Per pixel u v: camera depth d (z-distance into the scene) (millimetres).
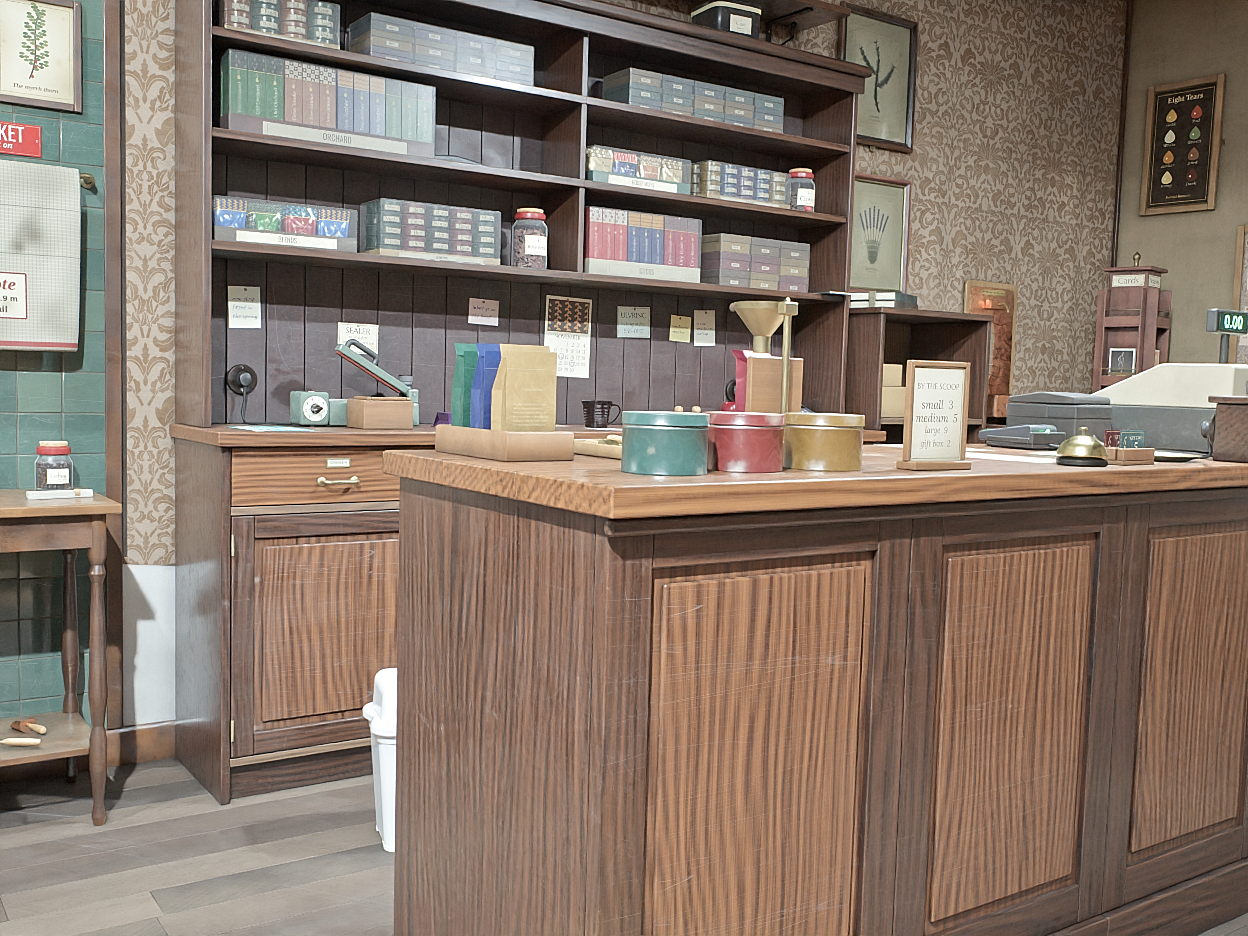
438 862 1880
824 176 4191
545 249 3511
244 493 2832
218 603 2841
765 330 2143
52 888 2384
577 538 1524
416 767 1940
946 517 1820
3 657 2954
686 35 3634
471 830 1784
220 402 3184
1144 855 2233
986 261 4939
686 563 1539
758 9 3830
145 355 3091
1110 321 4969
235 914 2293
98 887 2395
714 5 3775
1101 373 5004
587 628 1509
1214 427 2388
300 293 3283
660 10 3912
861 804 1780
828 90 4159
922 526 1790
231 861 2539
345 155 3096
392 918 2296
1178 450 2776
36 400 2949
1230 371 2605
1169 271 5220
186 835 2674
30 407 2942
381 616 3061
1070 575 2016
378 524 3033
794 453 1798
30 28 2867
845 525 1698
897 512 1730
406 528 1952
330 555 2970
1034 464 2084
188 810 2826
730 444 1700
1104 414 2738
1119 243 5414
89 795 2906
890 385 4294
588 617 1506
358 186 3352
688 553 1540
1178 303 5189
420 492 1905
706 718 1583
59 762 3044
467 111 3523
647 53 3754
